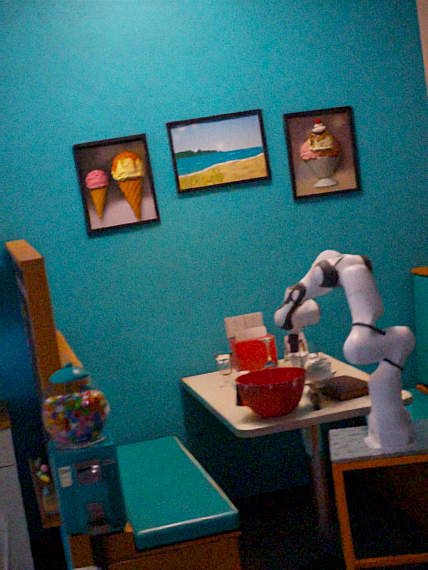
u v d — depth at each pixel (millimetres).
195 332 5177
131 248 5078
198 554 3900
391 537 4769
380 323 5373
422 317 5289
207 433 5231
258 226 5200
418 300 5320
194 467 4557
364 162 5286
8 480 4576
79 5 4936
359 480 5412
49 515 3862
